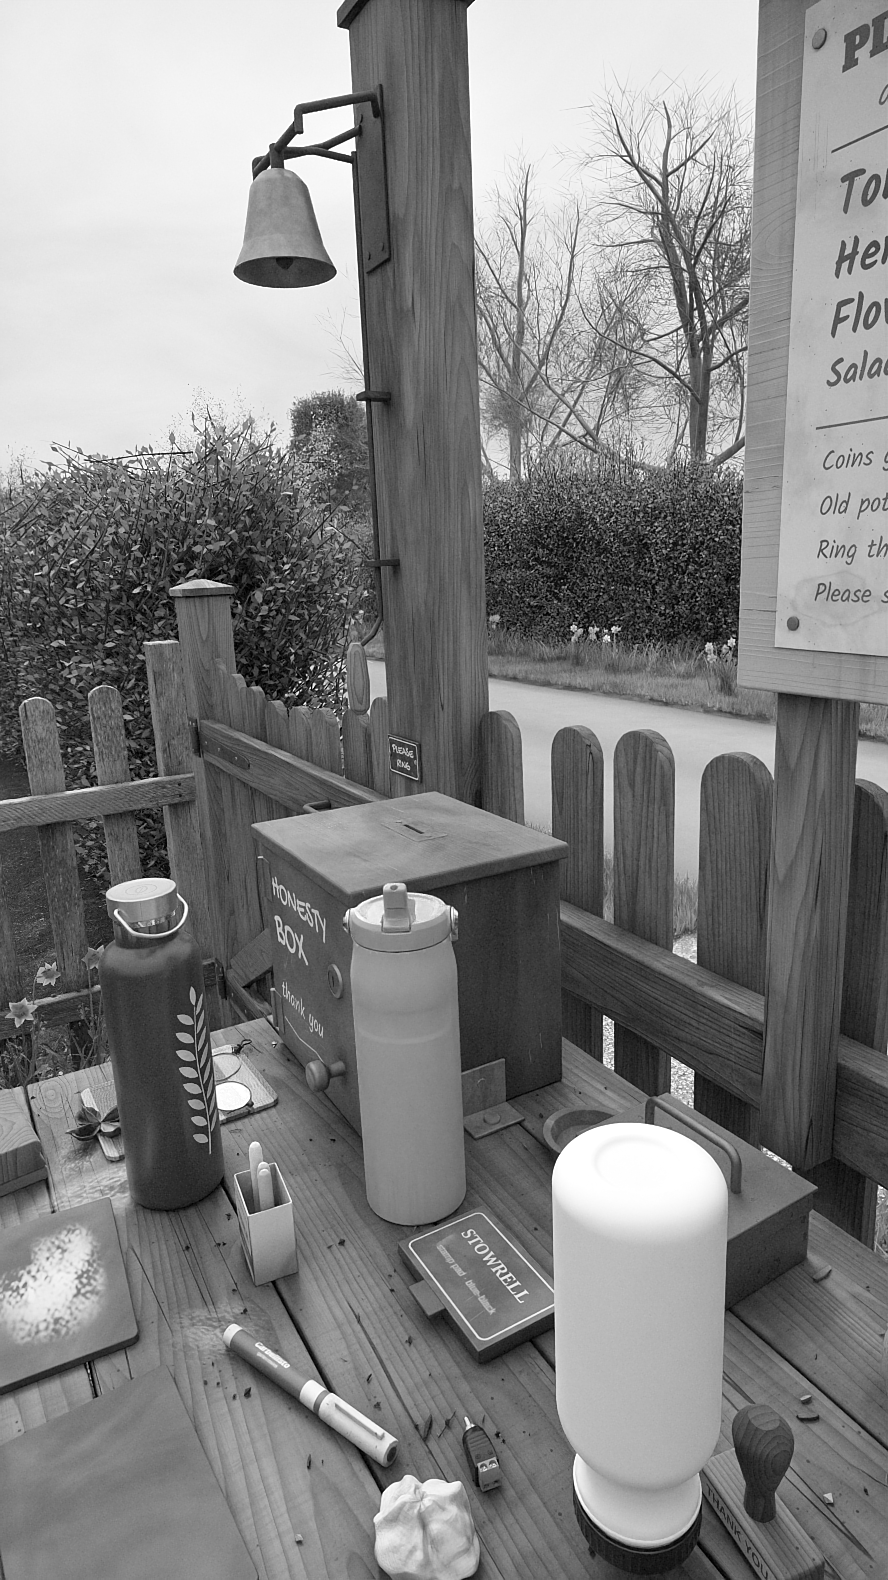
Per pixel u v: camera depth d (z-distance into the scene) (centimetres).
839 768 63.6
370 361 110.5
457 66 100.3
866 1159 69.1
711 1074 82.7
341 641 1581.7
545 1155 73.9
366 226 105.5
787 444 59.1
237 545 291.9
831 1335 55.8
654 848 90.7
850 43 51.5
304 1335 57.7
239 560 294.0
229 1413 52.4
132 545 297.6
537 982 80.5
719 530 950.9
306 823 87.9
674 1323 36.7
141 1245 65.9
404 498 108.3
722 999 80.4
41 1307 59.9
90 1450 49.9
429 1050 63.6
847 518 56.2
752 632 64.1
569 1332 39.1
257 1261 61.3
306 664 326.9
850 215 53.1
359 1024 64.9
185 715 235.7
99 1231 66.7
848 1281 59.9
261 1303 60.2
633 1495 40.3
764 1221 58.0
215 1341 57.4
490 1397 52.7
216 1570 43.7
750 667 64.8
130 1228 67.7
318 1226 67.0
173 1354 56.6
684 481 1010.7
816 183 54.6
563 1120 76.0
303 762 157.2
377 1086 64.5
